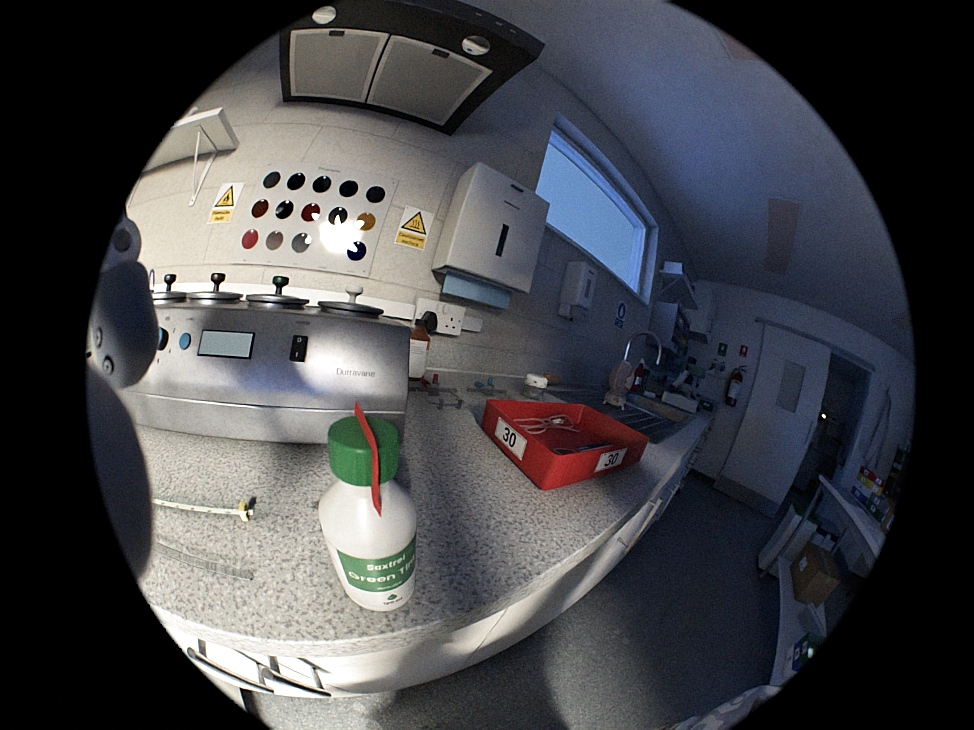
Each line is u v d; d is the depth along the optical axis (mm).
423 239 582
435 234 598
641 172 1054
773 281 1253
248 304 202
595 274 896
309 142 270
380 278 558
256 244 314
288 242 370
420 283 626
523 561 149
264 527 92
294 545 96
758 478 1509
